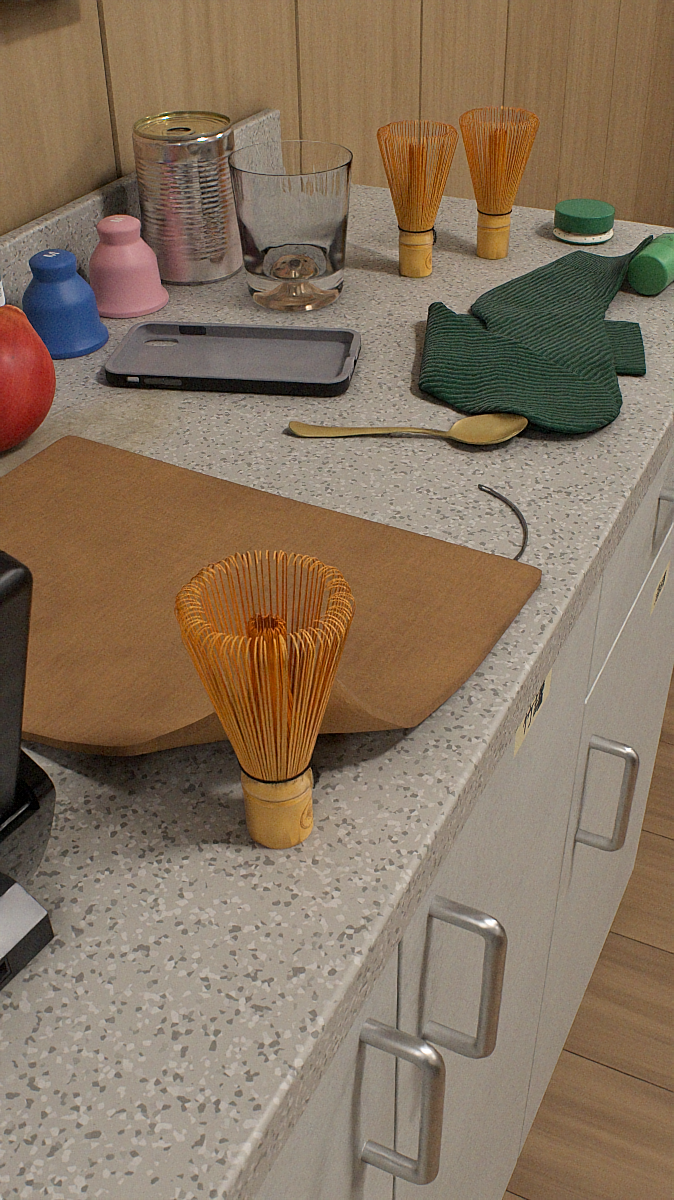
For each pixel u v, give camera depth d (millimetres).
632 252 853
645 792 1285
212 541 595
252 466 664
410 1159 528
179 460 672
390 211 1017
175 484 642
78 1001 384
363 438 688
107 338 806
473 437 679
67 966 395
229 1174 336
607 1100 1251
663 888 1484
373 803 454
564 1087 1265
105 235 820
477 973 670
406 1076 573
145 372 739
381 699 486
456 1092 710
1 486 644
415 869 429
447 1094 685
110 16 861
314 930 406
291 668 423
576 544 594
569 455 667
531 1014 920
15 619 302
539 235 962
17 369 647
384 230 978
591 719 808
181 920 410
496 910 672
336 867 428
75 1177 335
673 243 853
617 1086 1264
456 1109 726
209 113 877
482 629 531
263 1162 355
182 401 732
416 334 806
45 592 563
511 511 621
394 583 562
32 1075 362
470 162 894
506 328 789
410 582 562
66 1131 347
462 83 1498
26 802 372
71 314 776
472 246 943
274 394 736
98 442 681
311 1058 372
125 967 394
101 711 490
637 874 1503
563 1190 1172
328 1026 380
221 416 714
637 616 883
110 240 821
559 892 883
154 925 409
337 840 439
